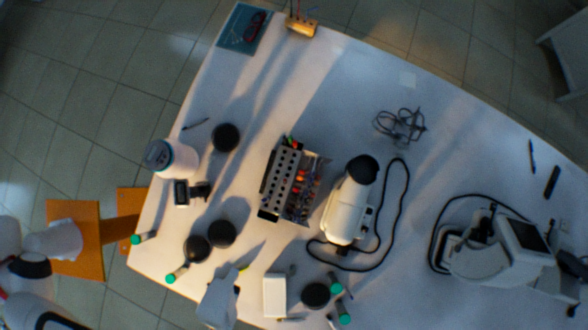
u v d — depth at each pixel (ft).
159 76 5.209
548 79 5.529
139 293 4.876
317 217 2.629
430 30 5.466
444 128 2.731
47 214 2.840
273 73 2.717
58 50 5.195
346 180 2.269
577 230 2.709
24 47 5.176
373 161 2.281
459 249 2.198
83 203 2.875
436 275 2.618
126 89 5.171
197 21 5.320
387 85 2.744
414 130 2.507
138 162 5.072
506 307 2.608
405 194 2.669
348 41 2.767
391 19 5.450
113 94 5.155
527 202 2.708
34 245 2.078
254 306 2.547
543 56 5.579
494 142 2.743
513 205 2.699
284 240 2.604
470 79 5.412
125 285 4.876
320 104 2.707
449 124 2.737
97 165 5.036
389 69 2.758
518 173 2.728
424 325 2.574
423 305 2.591
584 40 3.980
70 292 4.791
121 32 5.264
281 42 2.744
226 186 2.624
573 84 4.731
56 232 2.485
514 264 1.546
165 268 2.545
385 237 2.633
